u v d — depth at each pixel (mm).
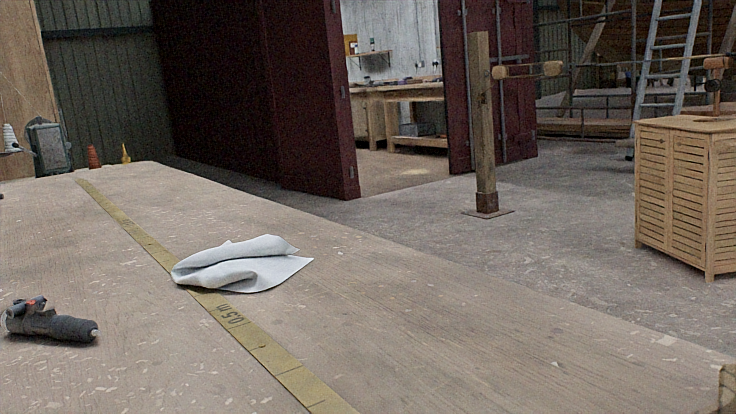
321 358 416
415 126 7253
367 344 430
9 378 437
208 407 368
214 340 465
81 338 476
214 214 929
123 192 1242
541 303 469
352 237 715
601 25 8931
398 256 624
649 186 3000
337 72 4938
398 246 659
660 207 2930
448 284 530
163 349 459
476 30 5677
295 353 428
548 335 414
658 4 5438
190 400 379
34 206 1186
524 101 6126
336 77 4940
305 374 393
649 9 9279
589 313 442
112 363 444
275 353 428
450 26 5526
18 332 507
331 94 4984
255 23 6161
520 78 6049
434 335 433
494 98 5924
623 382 347
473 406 339
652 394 332
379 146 8588
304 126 5444
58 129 2037
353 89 8147
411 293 518
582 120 6176
